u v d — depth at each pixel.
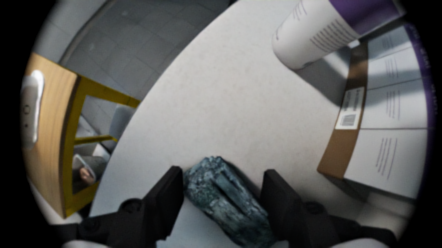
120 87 0.920
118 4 0.894
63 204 0.122
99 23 0.849
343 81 0.134
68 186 0.151
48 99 0.122
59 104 0.133
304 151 0.115
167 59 1.011
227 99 0.103
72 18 0.498
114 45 0.904
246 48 0.108
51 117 0.125
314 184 0.118
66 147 0.151
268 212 0.070
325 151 0.119
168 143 0.093
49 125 0.122
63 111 0.136
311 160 0.117
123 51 0.927
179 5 1.041
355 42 0.154
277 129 0.110
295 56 0.095
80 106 0.178
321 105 0.122
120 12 0.906
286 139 0.112
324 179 0.121
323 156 0.117
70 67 0.772
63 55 0.662
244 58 0.107
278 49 0.104
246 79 0.106
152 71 0.984
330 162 0.104
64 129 0.141
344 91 0.132
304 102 0.117
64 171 0.143
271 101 0.110
